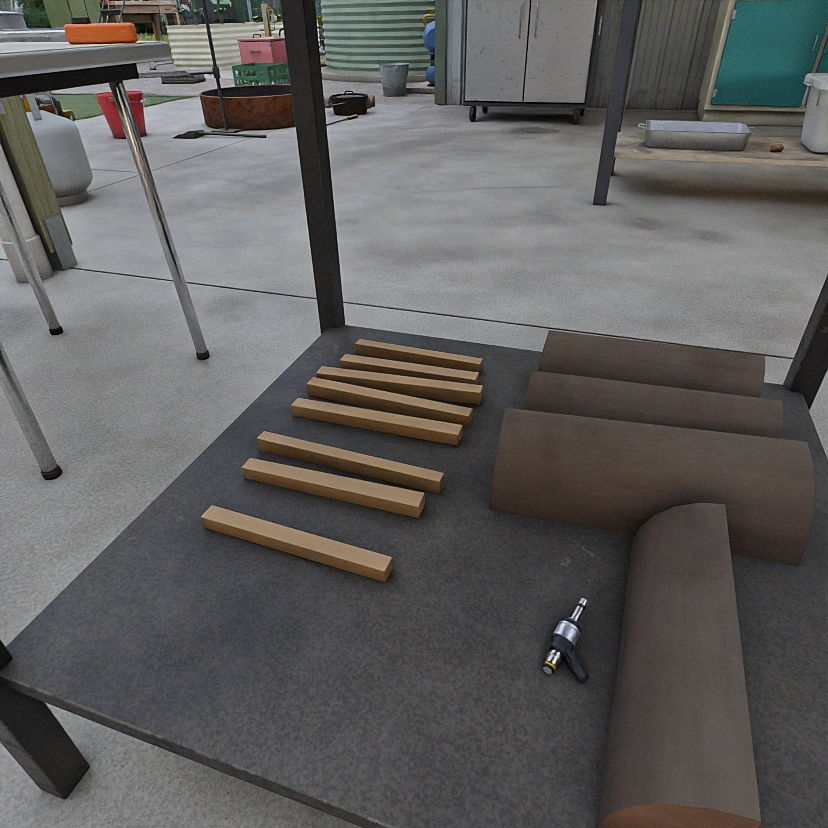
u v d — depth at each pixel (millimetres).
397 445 740
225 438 760
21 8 26382
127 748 633
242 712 461
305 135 849
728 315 1482
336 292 992
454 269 1783
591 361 790
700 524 521
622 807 368
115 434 1112
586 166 2896
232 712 461
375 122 4187
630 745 397
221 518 615
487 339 1401
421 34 6350
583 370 791
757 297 1568
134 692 476
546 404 709
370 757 431
